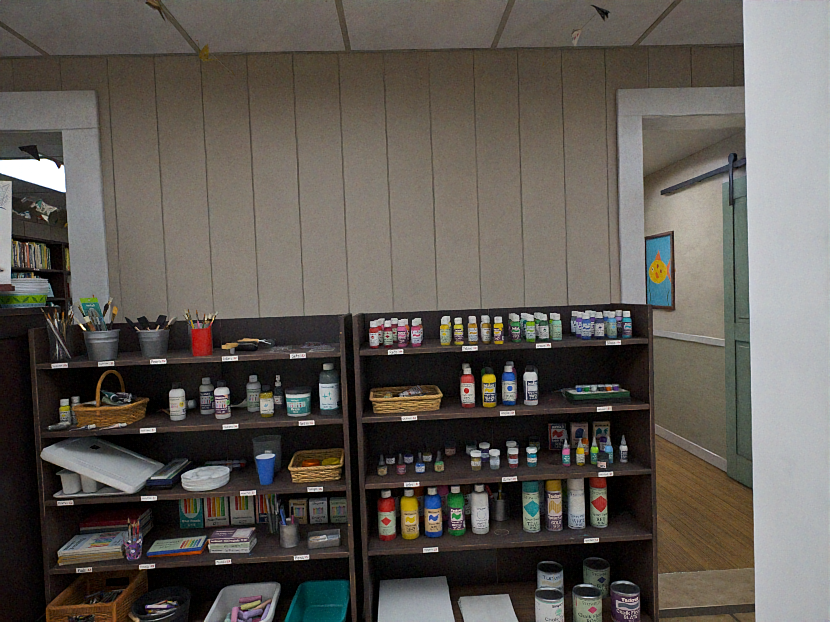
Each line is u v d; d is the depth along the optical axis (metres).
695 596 2.516
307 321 2.357
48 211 4.899
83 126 2.298
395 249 2.399
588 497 2.443
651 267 5.232
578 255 2.438
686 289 4.626
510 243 2.421
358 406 2.021
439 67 2.379
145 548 2.134
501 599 2.285
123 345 2.325
